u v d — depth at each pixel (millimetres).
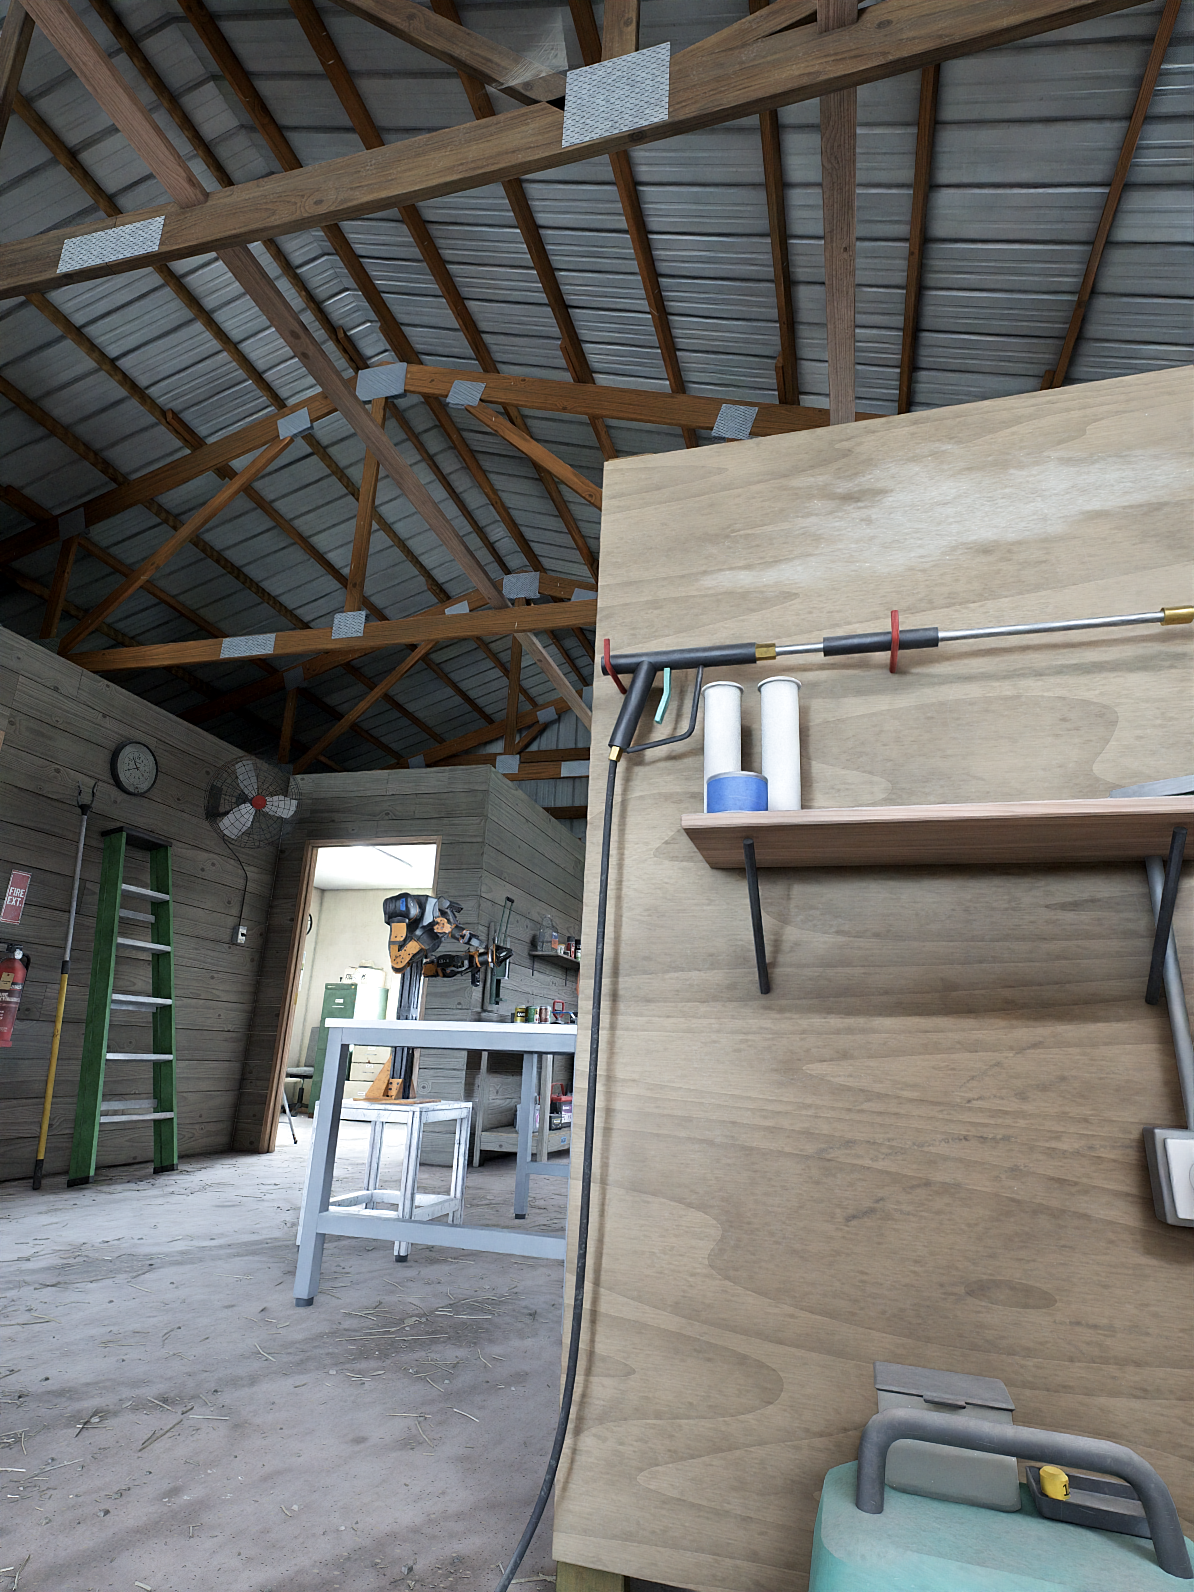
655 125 2151
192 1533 1250
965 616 1323
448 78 3652
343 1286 2531
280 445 5538
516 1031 2350
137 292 4852
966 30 1964
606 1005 1300
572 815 9731
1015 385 4086
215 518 6419
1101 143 3032
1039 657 1275
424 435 6232
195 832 5510
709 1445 1103
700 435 5227
